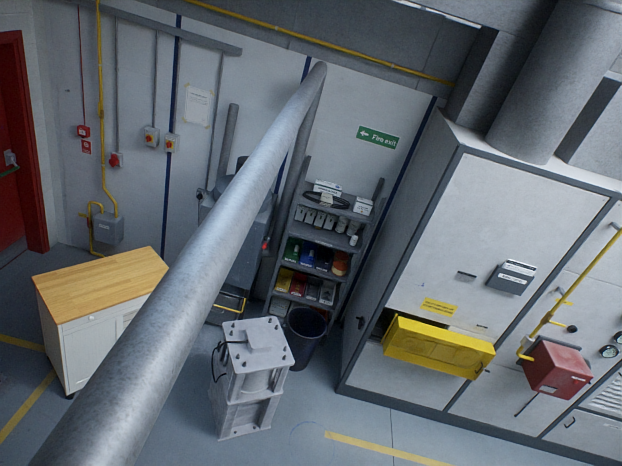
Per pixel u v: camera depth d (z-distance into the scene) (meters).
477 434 3.623
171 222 3.896
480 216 2.476
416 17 2.737
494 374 3.207
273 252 3.656
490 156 2.265
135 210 3.869
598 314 2.773
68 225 4.063
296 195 3.113
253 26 2.883
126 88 3.235
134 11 2.922
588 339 2.902
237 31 2.913
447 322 2.971
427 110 3.055
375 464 3.130
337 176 3.435
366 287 3.599
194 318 0.597
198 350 3.555
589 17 1.918
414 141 3.194
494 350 2.955
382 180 3.387
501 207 2.428
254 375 2.689
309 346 3.432
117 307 2.736
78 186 3.796
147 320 0.551
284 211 3.409
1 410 2.736
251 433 3.066
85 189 3.805
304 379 3.605
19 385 2.902
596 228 2.431
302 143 3.065
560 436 3.523
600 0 1.872
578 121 2.553
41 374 3.009
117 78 3.177
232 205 0.853
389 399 3.521
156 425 2.926
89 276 2.809
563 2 2.016
